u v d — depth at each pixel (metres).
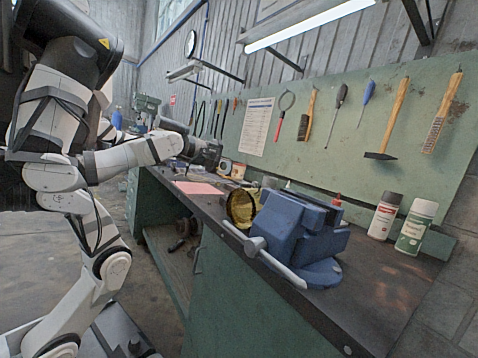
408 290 0.464
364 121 0.899
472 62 0.649
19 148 0.337
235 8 1.829
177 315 1.247
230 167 1.515
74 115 0.390
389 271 0.538
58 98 0.352
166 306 1.295
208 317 0.690
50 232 1.810
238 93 1.678
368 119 0.887
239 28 1.778
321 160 1.060
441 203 0.696
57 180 0.374
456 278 0.690
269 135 1.373
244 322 0.536
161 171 1.221
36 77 0.349
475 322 0.654
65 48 0.355
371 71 0.883
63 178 0.379
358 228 0.878
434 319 0.730
